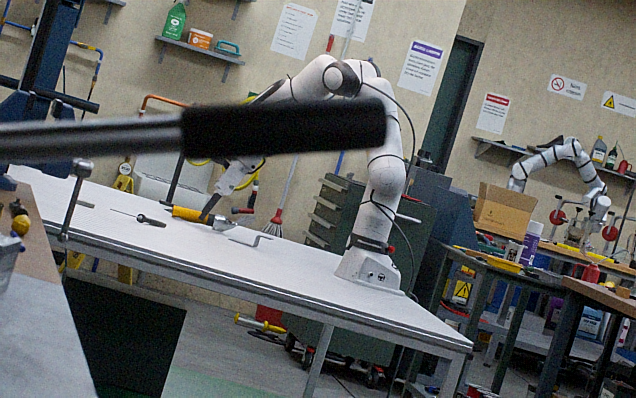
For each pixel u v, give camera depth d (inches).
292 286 194.90
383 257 225.75
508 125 575.62
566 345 294.09
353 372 388.70
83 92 423.09
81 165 142.93
